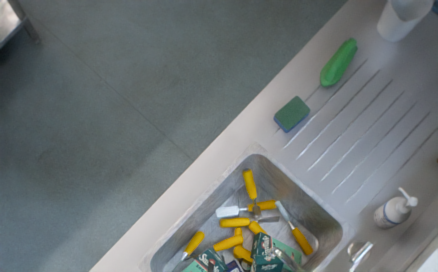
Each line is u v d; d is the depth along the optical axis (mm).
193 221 1556
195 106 2434
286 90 1502
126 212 2383
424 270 1091
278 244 1622
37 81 2450
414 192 1469
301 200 1543
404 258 1211
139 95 2441
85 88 2445
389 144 1484
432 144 1483
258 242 1585
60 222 2380
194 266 1614
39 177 2402
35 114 2434
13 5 2165
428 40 1515
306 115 1472
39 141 2420
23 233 2375
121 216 2382
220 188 1519
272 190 1660
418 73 1505
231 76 2448
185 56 2460
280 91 1502
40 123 2429
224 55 2459
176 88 2444
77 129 2425
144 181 2398
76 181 2399
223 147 1485
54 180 2400
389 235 1456
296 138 1487
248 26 2474
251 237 1701
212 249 1609
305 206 1557
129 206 2386
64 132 2424
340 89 1501
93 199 2391
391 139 1485
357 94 1498
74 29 2476
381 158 1479
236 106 2433
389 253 1405
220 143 1487
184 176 1477
